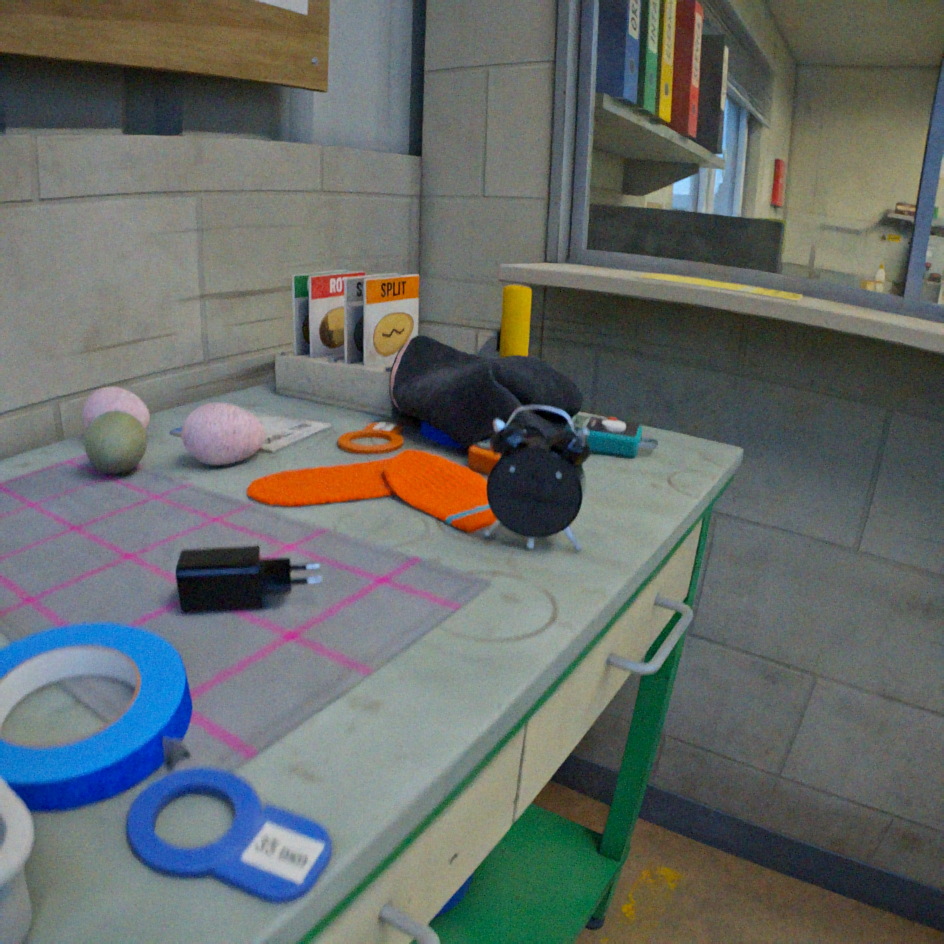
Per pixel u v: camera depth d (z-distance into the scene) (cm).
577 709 54.0
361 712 34.1
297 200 94.1
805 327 88.7
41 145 61.6
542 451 47.2
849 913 108.8
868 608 96.1
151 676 32.6
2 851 18.2
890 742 99.8
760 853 120.8
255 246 90.7
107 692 34.1
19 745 27.5
